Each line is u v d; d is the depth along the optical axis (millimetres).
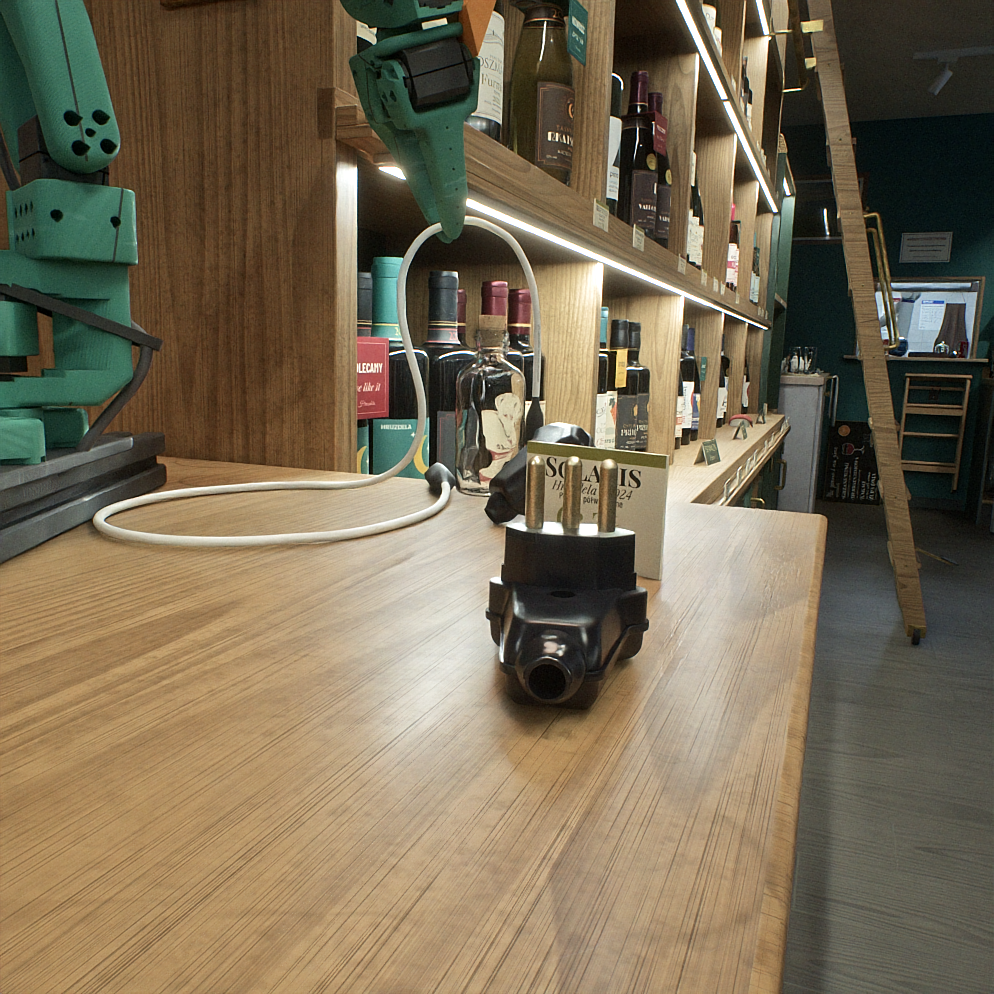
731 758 177
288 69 545
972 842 1789
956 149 5537
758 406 3537
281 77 548
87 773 163
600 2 1074
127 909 124
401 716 192
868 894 1605
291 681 211
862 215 2883
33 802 152
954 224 5604
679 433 2063
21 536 323
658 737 185
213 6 558
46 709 191
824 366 6023
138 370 352
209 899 127
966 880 1657
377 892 130
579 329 1147
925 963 1424
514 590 219
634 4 1515
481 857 140
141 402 630
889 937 1486
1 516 319
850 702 2506
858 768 2101
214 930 120
